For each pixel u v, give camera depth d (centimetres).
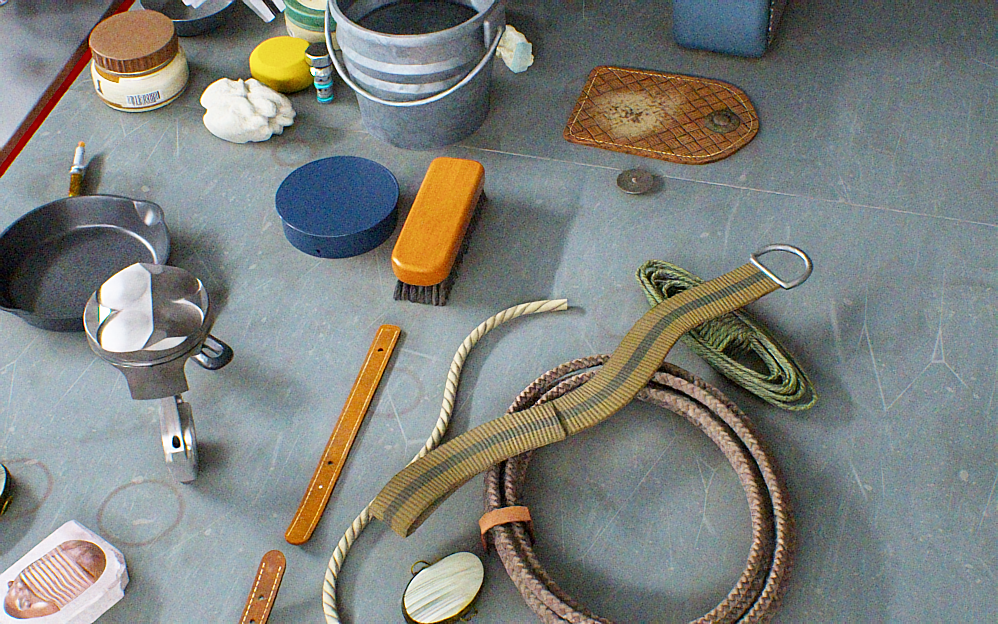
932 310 140.5
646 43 169.3
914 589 120.4
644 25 171.5
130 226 151.1
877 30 169.2
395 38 148.2
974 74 163.3
